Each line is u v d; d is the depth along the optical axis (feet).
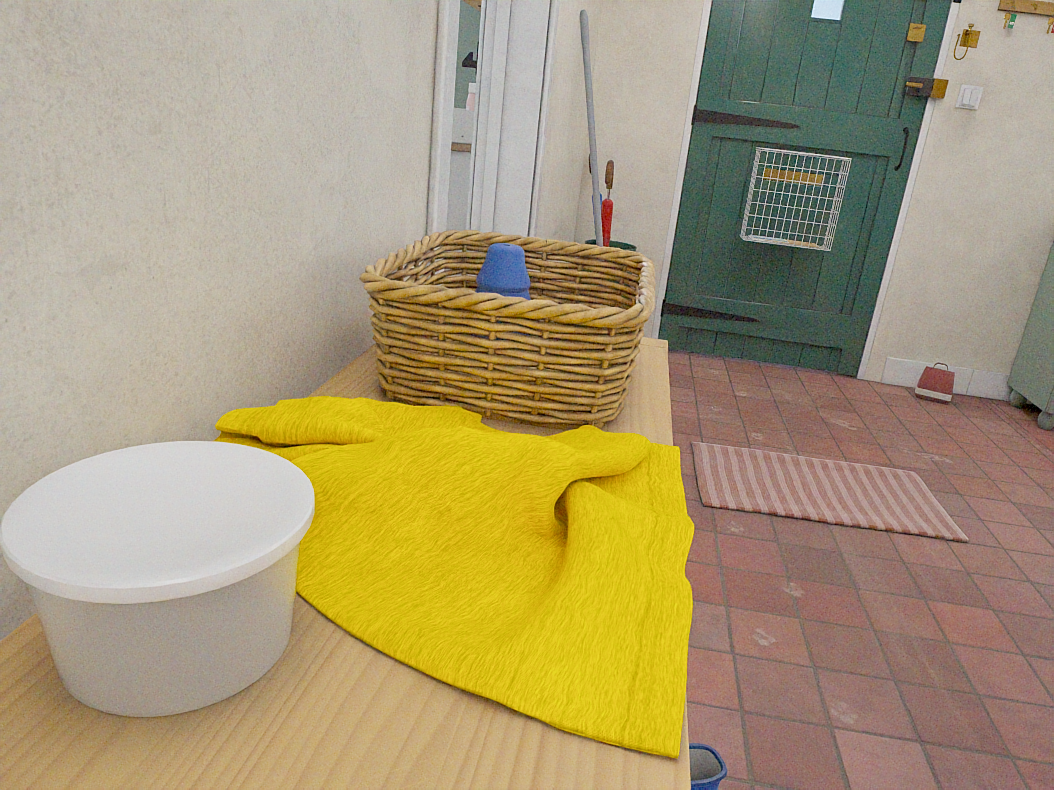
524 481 1.438
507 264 2.453
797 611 5.329
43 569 0.861
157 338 1.459
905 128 9.629
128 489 1.058
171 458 1.157
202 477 1.112
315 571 1.281
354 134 2.283
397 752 0.962
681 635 1.225
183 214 1.483
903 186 9.872
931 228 9.978
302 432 1.516
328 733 0.979
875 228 10.103
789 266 10.505
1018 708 4.560
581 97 8.892
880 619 5.320
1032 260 9.909
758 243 10.465
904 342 10.535
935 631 5.240
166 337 1.488
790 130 9.860
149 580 0.864
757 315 10.744
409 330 1.939
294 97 1.867
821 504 6.891
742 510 6.650
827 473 7.553
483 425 1.930
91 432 1.308
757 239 10.042
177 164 1.439
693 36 9.652
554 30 5.693
